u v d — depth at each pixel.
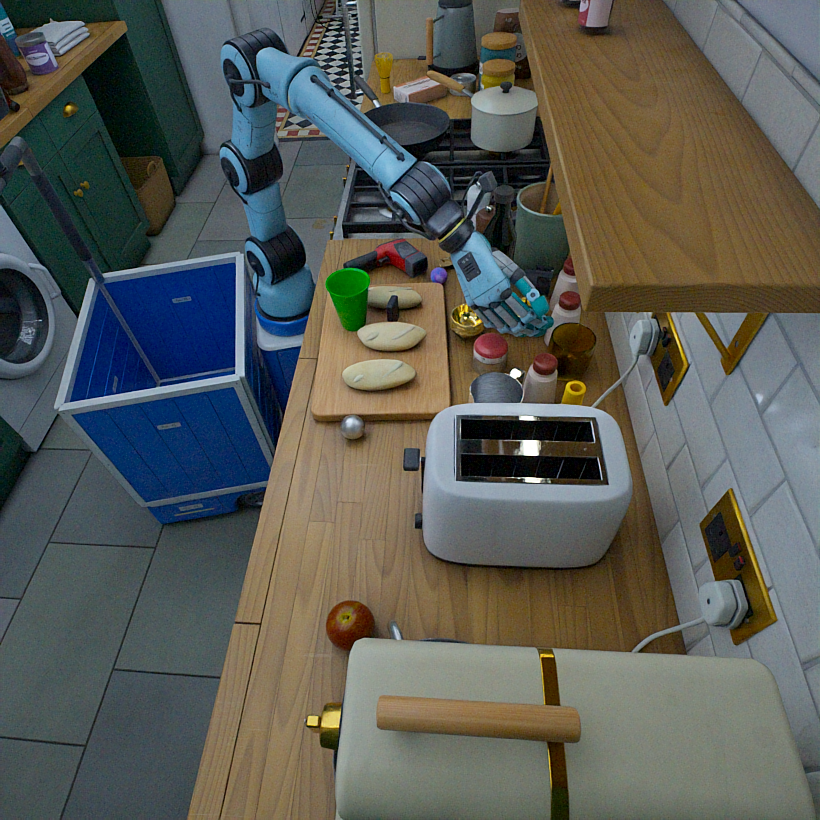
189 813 0.630
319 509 0.867
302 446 0.945
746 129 0.547
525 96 1.419
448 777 0.361
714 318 0.646
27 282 2.018
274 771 0.650
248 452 1.614
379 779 0.364
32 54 2.117
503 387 0.897
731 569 0.583
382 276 1.219
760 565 0.539
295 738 0.671
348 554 0.817
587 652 0.411
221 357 2.014
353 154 0.885
